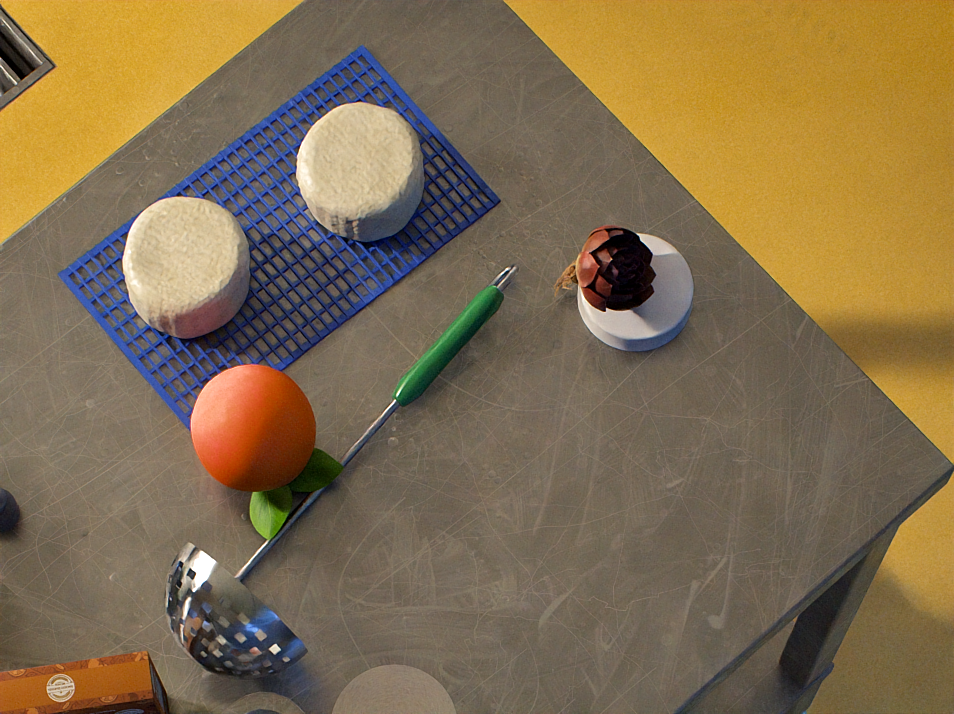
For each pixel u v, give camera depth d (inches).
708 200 126.55
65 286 88.38
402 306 88.31
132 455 87.08
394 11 90.71
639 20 128.62
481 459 87.14
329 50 90.36
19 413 87.37
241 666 82.15
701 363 87.95
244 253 86.31
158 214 86.50
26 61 130.79
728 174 126.86
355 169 86.94
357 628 85.83
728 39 128.43
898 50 128.37
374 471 87.02
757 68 128.10
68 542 86.39
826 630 103.14
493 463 87.11
